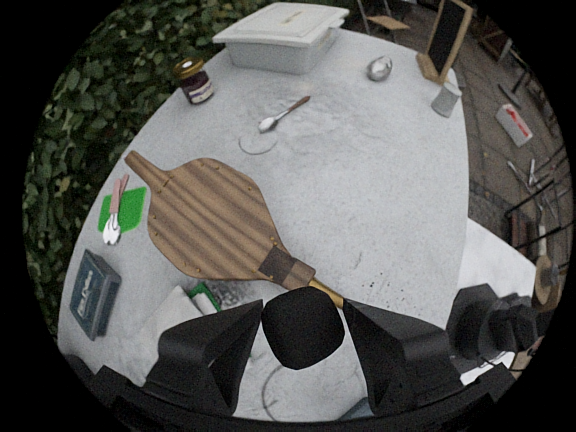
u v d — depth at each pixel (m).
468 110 1.458
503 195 1.137
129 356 0.246
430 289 0.285
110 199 0.359
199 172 0.292
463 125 0.410
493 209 1.102
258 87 0.455
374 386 0.074
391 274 0.298
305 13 0.437
